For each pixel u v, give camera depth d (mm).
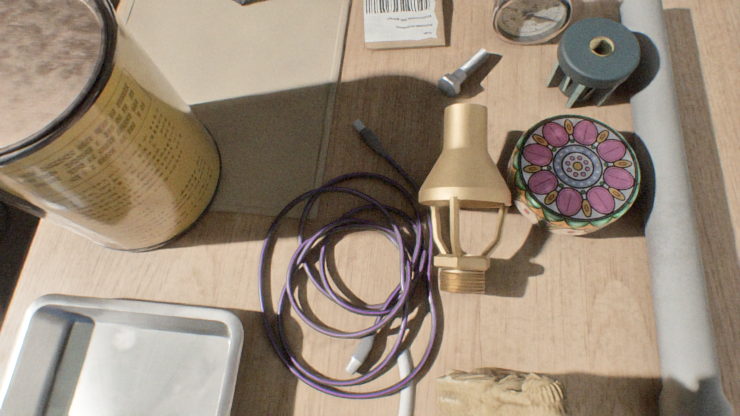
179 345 329
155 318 320
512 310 330
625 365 314
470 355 321
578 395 309
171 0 441
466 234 351
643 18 376
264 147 382
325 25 423
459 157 310
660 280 309
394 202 363
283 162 376
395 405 312
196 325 324
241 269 350
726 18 408
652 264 318
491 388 215
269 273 348
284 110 393
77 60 237
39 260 359
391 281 341
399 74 404
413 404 312
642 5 380
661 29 370
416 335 327
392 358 318
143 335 333
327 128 385
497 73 399
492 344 323
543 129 333
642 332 321
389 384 317
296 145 381
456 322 329
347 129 387
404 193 359
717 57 395
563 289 334
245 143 384
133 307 313
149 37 427
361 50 414
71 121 217
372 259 348
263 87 402
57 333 333
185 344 330
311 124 387
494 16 379
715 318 322
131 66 247
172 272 351
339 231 349
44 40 243
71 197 257
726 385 307
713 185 356
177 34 427
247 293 343
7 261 1294
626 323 324
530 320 327
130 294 347
